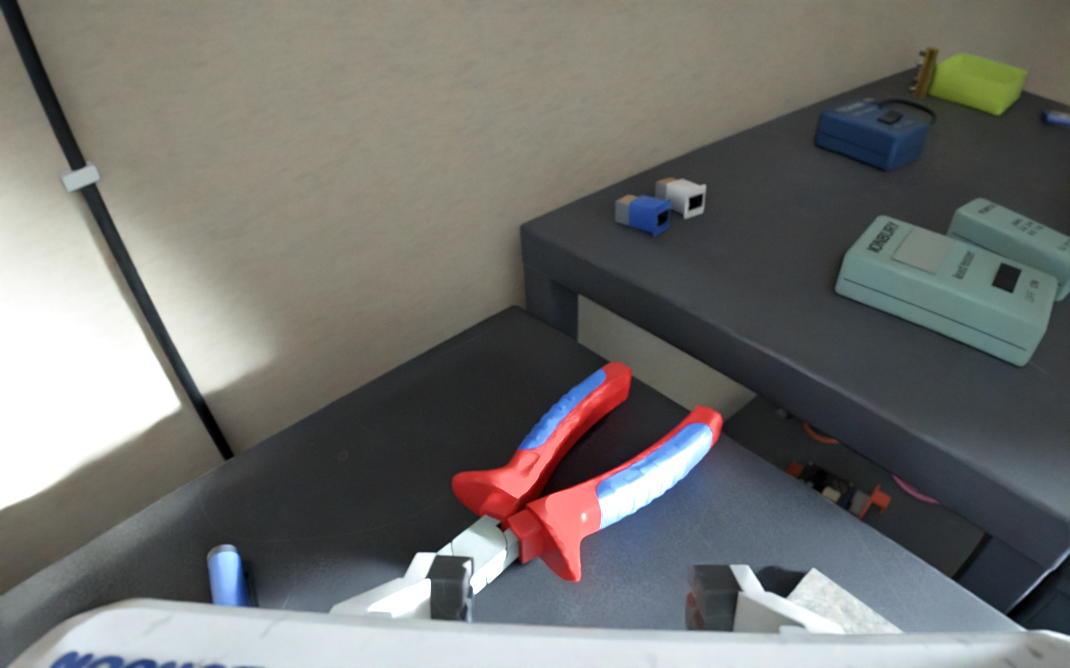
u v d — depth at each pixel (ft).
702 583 0.478
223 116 0.877
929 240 1.029
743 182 1.415
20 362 0.855
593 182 1.505
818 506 0.828
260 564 0.802
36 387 0.891
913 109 1.819
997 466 0.786
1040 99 1.990
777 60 1.736
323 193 1.059
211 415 1.114
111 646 0.322
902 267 0.975
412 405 1.003
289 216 1.040
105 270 0.878
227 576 0.743
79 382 0.937
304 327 1.182
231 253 1.005
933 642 0.340
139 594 0.774
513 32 1.126
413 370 1.065
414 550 0.809
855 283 1.035
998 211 1.123
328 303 1.190
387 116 1.058
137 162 0.829
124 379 0.988
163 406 1.064
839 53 1.947
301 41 0.890
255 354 1.139
